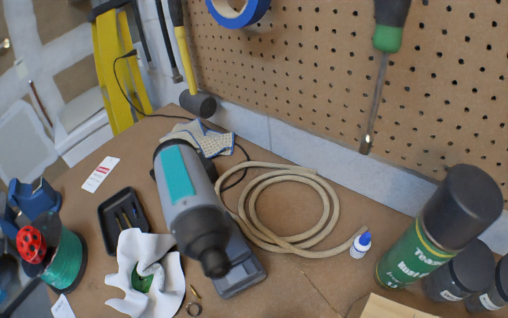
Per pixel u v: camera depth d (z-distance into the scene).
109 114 0.792
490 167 0.191
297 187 0.423
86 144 0.799
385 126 0.268
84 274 0.246
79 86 1.135
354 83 0.263
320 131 0.348
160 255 0.267
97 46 0.628
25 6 0.485
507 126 0.157
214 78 0.450
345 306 0.242
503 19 0.111
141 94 0.722
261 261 0.307
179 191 0.171
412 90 0.219
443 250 0.147
